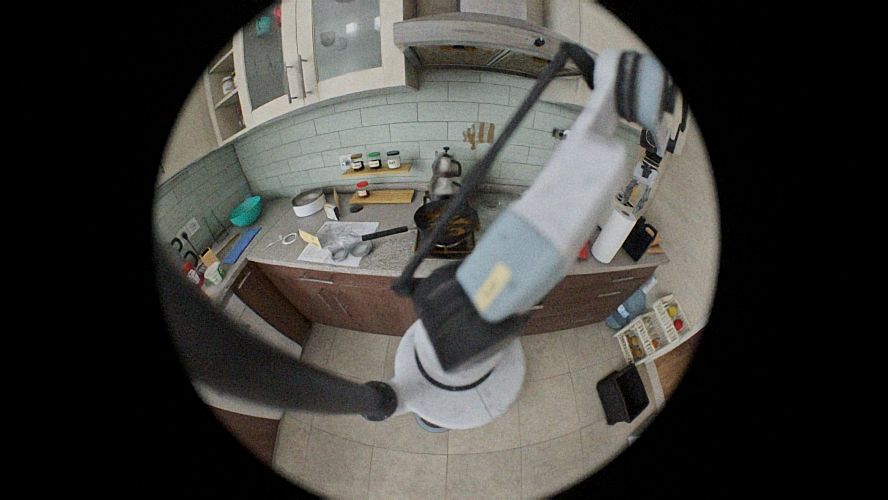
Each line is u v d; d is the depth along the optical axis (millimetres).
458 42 297
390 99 752
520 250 170
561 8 270
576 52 120
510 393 277
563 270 172
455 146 907
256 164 933
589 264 598
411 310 873
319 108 753
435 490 426
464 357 166
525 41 265
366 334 1258
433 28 267
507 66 518
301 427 634
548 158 897
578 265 600
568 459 440
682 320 516
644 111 99
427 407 267
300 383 88
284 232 791
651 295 896
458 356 169
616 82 108
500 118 791
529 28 252
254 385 52
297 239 746
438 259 644
